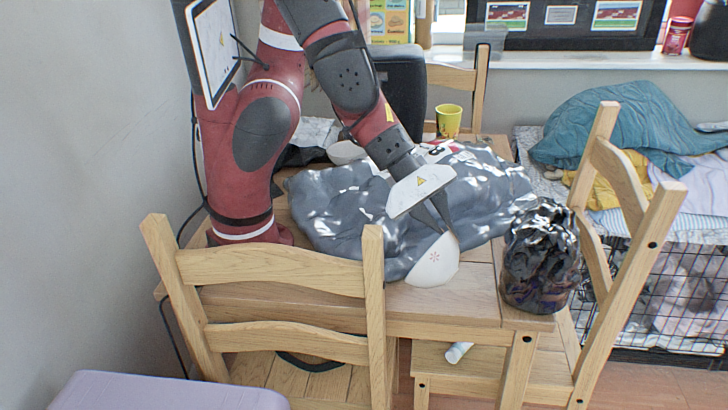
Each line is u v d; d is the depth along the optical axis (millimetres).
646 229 847
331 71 709
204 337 959
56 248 974
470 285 975
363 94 719
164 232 794
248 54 1881
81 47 1018
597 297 1050
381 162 837
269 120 875
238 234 994
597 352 1034
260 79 941
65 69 976
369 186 1142
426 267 820
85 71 1033
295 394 1116
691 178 1373
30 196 904
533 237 840
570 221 879
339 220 1104
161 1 1307
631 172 952
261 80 935
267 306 969
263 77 950
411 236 1047
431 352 1201
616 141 1426
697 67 1628
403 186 844
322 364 1151
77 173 1023
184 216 1486
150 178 1294
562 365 1154
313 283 814
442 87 1845
